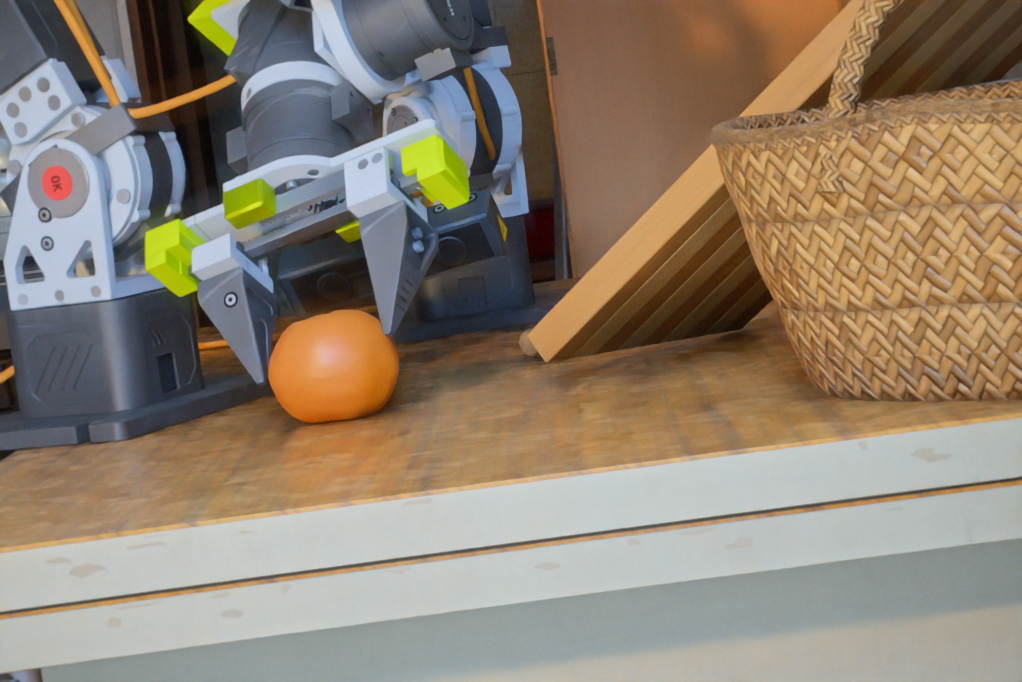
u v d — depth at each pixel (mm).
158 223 1398
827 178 1046
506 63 1718
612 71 2036
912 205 1027
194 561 999
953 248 1020
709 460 995
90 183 1364
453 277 1695
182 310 1416
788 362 1264
